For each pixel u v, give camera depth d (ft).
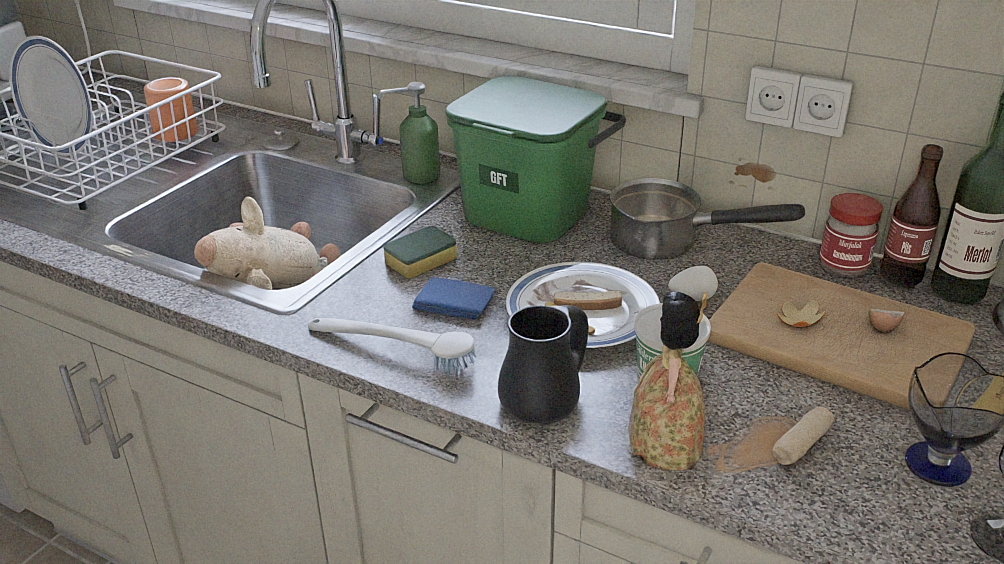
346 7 5.950
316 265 4.940
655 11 4.973
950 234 4.272
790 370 3.988
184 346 4.795
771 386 3.900
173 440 5.310
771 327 4.123
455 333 3.998
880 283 4.541
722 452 3.574
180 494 5.577
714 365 4.021
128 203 5.321
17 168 5.709
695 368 3.849
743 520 3.296
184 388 4.939
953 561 3.133
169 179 5.567
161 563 6.099
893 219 4.402
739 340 4.058
